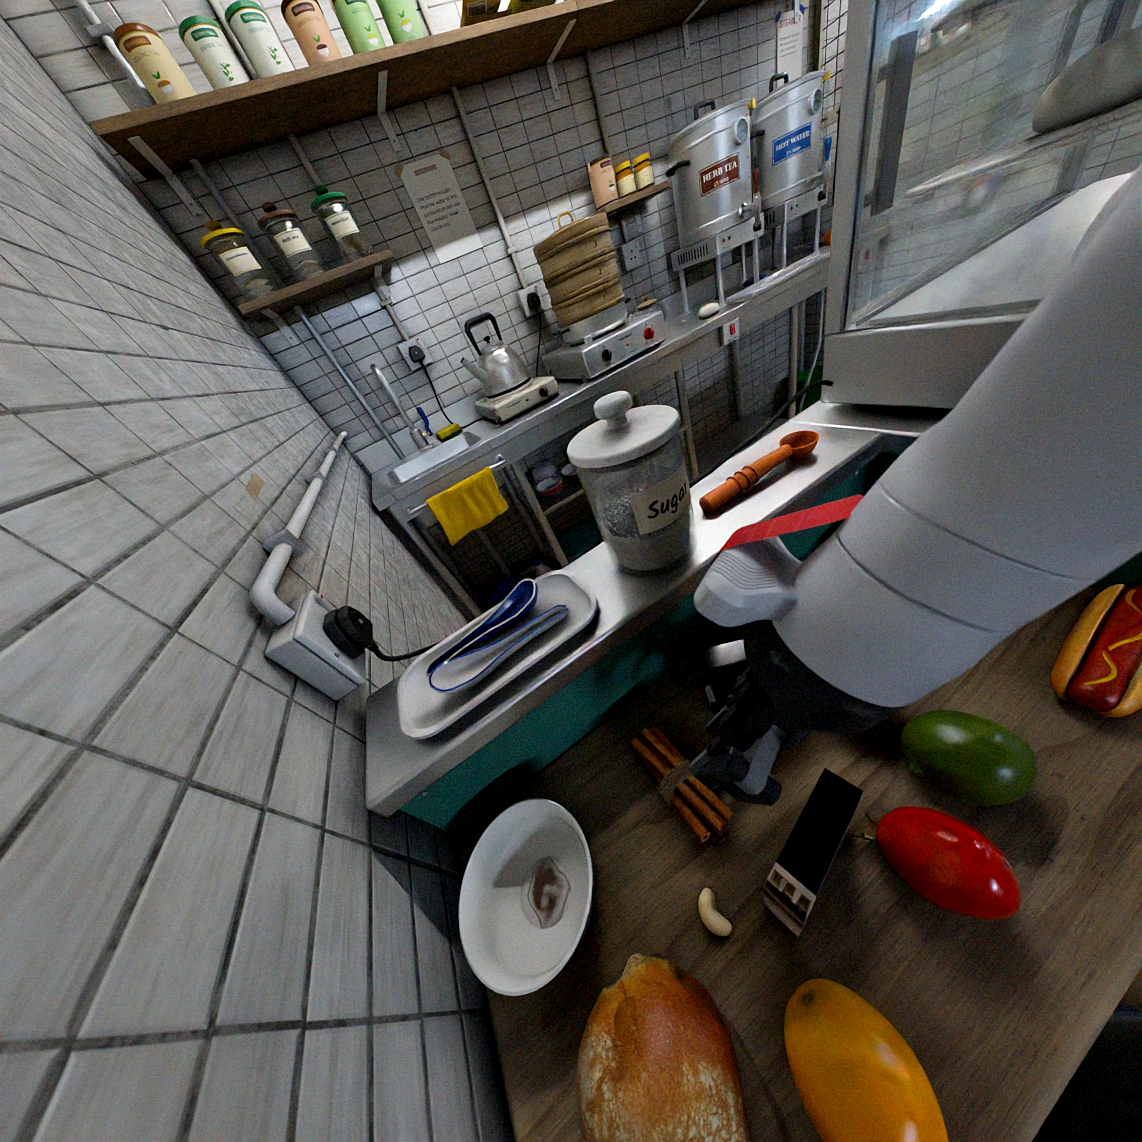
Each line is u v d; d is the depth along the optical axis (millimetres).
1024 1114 179
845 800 225
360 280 1109
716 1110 182
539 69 1125
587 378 1248
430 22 971
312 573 478
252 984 171
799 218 1792
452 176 1132
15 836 135
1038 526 103
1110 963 201
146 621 232
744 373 2049
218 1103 140
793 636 169
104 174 707
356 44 871
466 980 291
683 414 1497
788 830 288
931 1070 195
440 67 948
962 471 112
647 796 341
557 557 1503
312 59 847
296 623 330
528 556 1878
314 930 210
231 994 162
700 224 1349
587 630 341
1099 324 83
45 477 229
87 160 667
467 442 1375
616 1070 197
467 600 1373
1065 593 113
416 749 306
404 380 1300
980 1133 179
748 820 302
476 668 340
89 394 309
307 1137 156
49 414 260
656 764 329
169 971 149
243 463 491
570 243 1088
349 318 1160
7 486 206
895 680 145
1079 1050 186
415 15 877
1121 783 248
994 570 113
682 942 262
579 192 1311
